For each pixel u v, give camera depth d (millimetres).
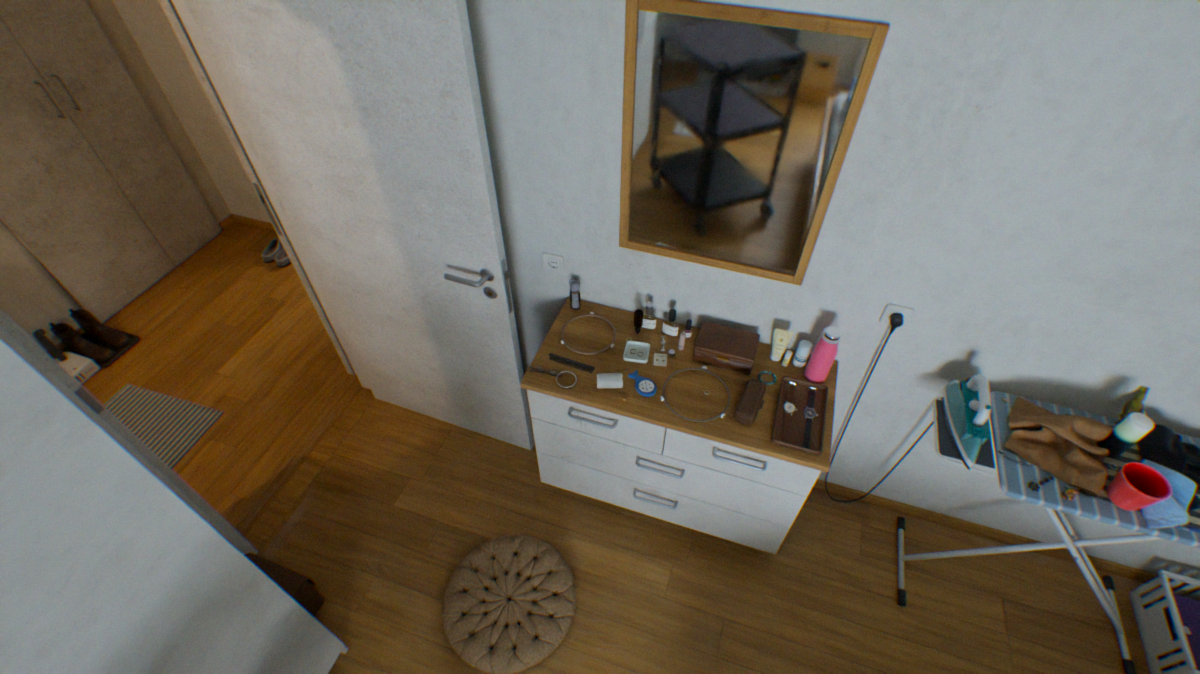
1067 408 1769
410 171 1696
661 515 2286
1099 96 1237
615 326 2094
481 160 1574
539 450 2228
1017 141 1347
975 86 1296
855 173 1521
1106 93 1229
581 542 2372
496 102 1712
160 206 3321
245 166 2082
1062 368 1738
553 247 2050
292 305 3295
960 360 1836
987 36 1225
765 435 1784
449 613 2109
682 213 1764
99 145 2951
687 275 1946
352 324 2427
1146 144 1271
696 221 1769
